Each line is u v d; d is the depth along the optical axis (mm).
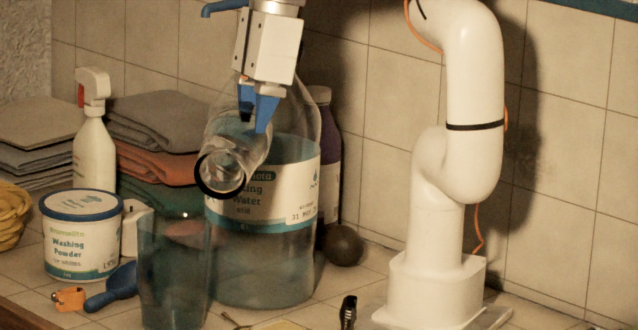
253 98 2108
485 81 2049
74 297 2284
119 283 2359
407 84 2487
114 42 2991
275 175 2254
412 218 2226
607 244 2272
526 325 2309
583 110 2256
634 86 2186
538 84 2305
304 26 2623
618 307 2280
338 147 2541
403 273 2241
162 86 2915
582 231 2300
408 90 2488
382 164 2559
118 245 2419
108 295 2302
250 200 2265
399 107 2509
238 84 2111
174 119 2668
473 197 2109
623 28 2179
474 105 2055
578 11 2228
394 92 2510
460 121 2063
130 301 2332
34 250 2509
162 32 2885
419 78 2467
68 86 3123
